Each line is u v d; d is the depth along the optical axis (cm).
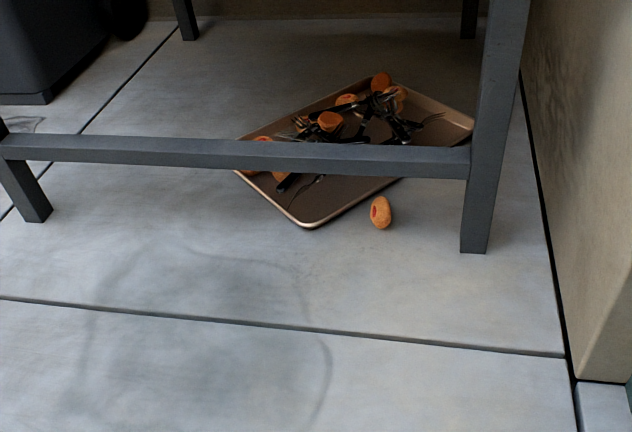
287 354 72.2
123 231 94.3
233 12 163.3
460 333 72.4
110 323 79.0
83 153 83.3
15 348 76.9
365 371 69.3
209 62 143.1
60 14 132.5
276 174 98.7
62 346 76.6
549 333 71.2
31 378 72.9
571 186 73.1
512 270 79.9
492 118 66.0
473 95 118.5
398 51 138.1
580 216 67.8
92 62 149.8
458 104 116.3
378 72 130.6
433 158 72.8
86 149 82.5
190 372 71.5
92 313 80.7
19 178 91.3
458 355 69.9
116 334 77.4
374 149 75.6
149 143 81.9
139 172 107.5
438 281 79.5
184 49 150.8
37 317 81.1
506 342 70.7
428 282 79.5
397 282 80.0
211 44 151.8
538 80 101.5
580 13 73.2
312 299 79.0
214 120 120.3
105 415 67.8
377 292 78.9
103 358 74.4
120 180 106.0
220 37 155.0
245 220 93.7
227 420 65.9
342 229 89.8
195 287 82.8
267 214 94.4
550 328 71.7
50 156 85.1
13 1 116.5
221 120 120.0
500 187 94.3
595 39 65.5
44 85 130.3
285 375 69.9
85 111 128.6
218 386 69.5
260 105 123.6
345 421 64.5
